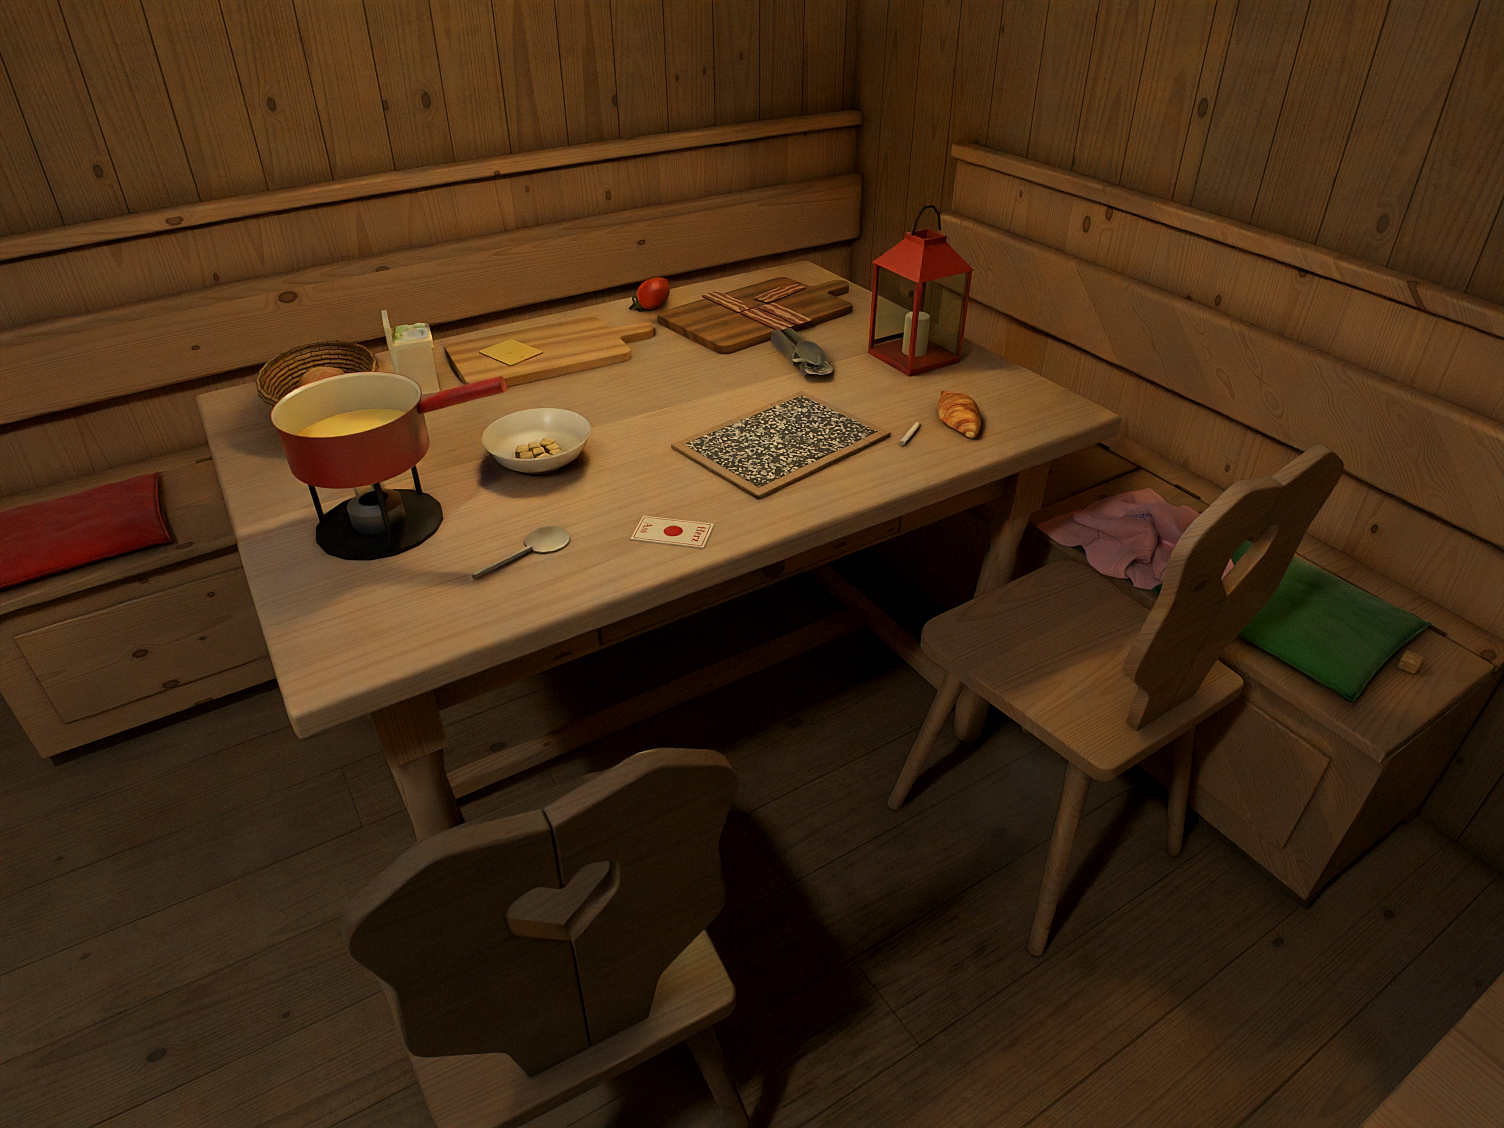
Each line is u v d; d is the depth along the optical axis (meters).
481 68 2.033
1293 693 1.455
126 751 1.948
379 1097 1.388
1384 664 1.504
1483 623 1.571
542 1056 0.959
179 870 1.711
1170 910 1.650
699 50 2.271
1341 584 1.618
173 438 2.057
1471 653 1.525
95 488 1.884
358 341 2.131
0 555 1.690
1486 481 1.458
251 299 1.960
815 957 1.583
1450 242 1.452
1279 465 1.817
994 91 2.146
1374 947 1.580
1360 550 1.727
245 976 1.543
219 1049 1.441
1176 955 1.578
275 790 1.869
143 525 1.769
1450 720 1.495
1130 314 1.950
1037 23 1.984
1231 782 1.644
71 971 1.540
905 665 2.174
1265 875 1.701
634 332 1.766
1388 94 1.457
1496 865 1.697
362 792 1.868
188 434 2.070
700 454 1.413
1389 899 1.657
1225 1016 1.488
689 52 2.261
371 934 0.687
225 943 1.592
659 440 1.465
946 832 1.793
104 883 1.684
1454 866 1.711
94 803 1.834
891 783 1.891
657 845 0.815
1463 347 1.465
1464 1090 0.964
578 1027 0.959
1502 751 1.629
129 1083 1.392
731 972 1.561
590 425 1.399
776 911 1.656
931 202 2.444
